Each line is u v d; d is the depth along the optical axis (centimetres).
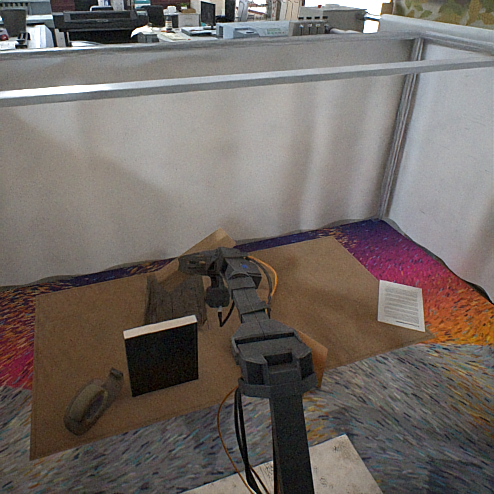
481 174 117.2
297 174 140.0
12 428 86.6
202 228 136.4
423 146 136.2
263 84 69.4
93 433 85.7
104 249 128.4
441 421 88.4
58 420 88.0
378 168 149.5
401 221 151.8
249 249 141.1
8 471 79.3
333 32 351.7
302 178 142.0
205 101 117.8
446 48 122.5
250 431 86.3
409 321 112.9
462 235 126.2
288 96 124.7
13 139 105.9
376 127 141.1
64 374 97.9
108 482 77.7
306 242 144.7
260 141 129.8
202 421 88.1
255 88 121.4
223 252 91.7
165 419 88.4
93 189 118.4
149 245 133.3
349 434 85.9
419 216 142.0
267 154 132.2
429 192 136.4
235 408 64.1
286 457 57.2
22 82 101.2
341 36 118.3
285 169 136.2
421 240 143.2
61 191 115.9
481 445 84.1
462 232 126.1
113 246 129.9
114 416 88.9
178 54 109.6
